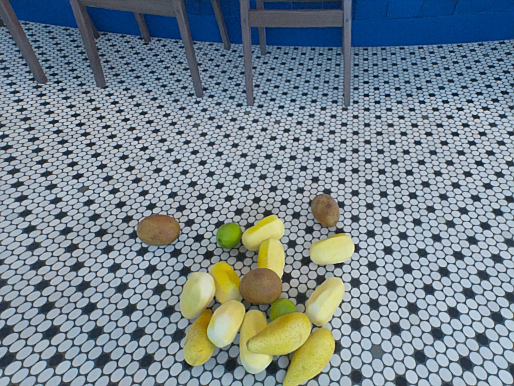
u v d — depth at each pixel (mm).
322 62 1522
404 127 1179
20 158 1092
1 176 1039
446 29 1537
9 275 821
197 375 656
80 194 989
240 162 1077
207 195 980
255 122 1226
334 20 1161
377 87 1365
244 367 629
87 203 966
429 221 894
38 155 1102
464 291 758
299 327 616
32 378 674
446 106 1252
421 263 807
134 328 722
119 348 697
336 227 888
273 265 750
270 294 673
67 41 1626
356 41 1592
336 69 1476
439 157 1066
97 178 1033
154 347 694
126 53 1574
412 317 719
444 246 839
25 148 1124
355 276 787
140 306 754
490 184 979
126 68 1485
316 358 609
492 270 793
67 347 706
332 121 1219
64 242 878
